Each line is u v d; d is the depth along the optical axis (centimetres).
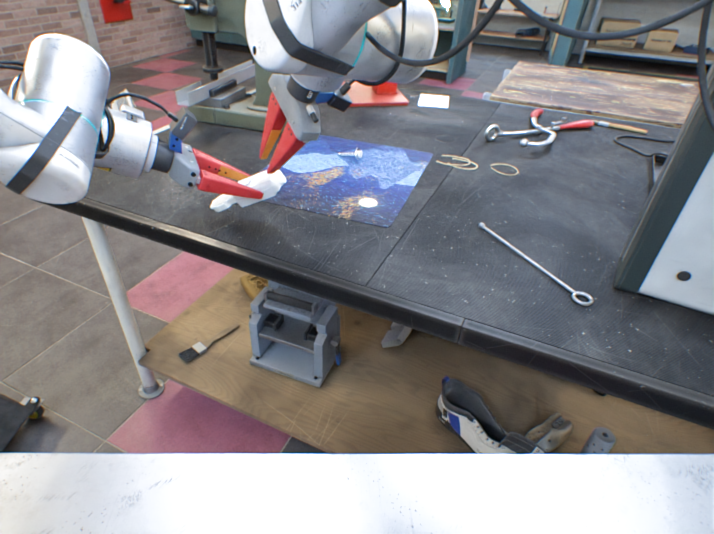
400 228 94.2
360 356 147.1
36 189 58.0
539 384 139.7
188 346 148.7
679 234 69.7
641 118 152.6
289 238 90.2
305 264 83.3
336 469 48.5
